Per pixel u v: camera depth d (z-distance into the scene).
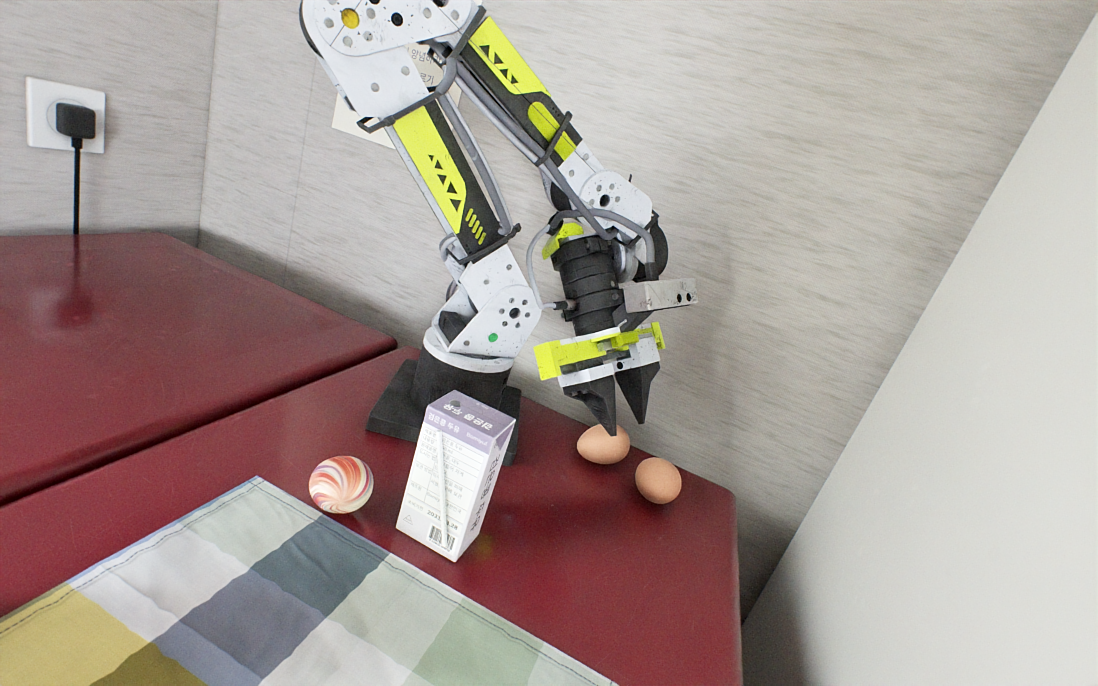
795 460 0.650
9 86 0.614
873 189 0.560
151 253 0.697
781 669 0.509
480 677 0.287
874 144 0.551
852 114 0.552
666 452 0.705
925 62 0.522
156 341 0.502
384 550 0.349
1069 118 0.412
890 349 0.588
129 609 0.264
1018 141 0.511
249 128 0.824
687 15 0.584
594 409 0.500
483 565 0.364
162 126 0.787
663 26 0.595
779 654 0.527
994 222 0.460
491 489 0.370
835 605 0.458
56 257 0.603
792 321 0.616
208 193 0.883
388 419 0.470
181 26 0.759
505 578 0.359
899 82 0.533
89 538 0.294
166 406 0.419
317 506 0.368
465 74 0.373
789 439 0.646
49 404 0.382
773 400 0.643
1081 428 0.281
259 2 0.768
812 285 0.601
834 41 0.544
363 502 0.351
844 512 0.515
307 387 0.508
